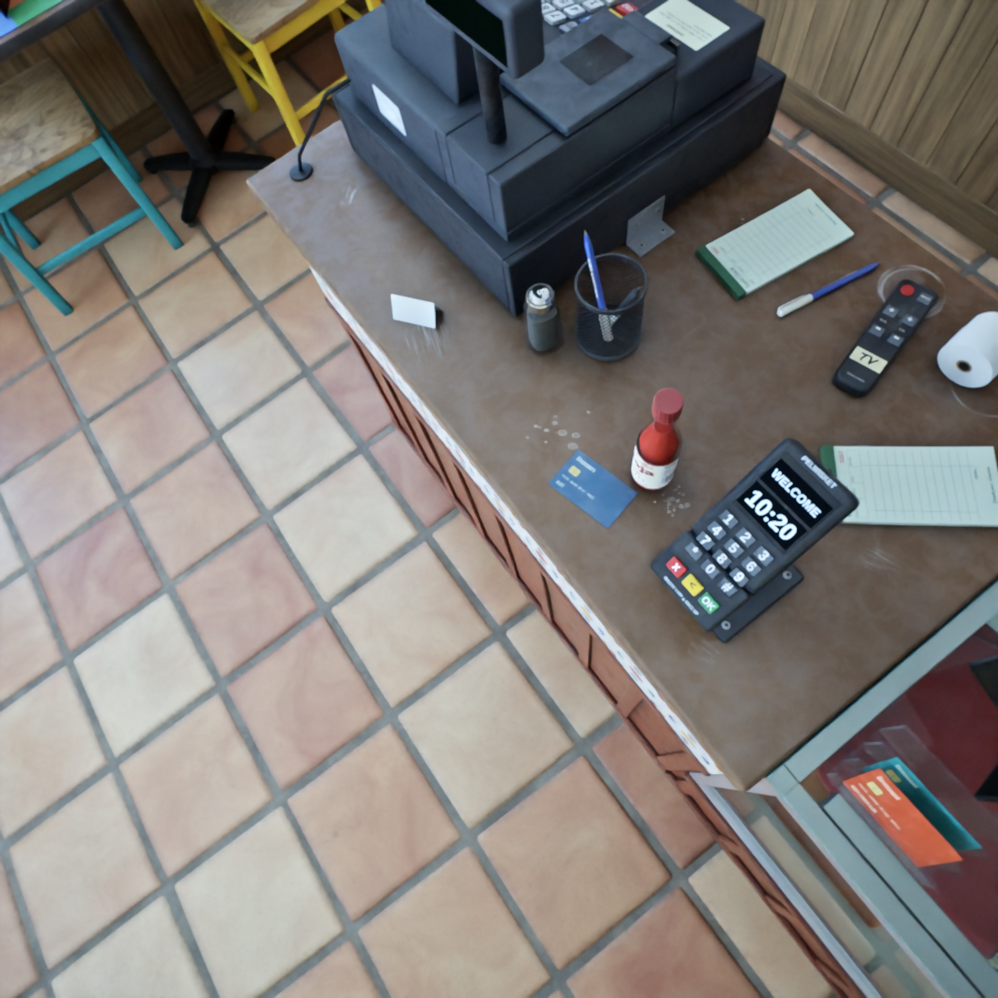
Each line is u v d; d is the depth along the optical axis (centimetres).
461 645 165.3
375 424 191.4
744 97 81.6
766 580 58.3
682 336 82.8
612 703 143.0
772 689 66.8
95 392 210.5
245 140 243.4
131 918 153.6
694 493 75.3
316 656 169.4
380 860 150.2
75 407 210.1
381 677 165.2
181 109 214.2
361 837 152.5
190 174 240.5
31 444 206.8
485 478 81.4
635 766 149.7
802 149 205.7
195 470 194.5
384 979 141.7
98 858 159.1
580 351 84.0
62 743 170.6
